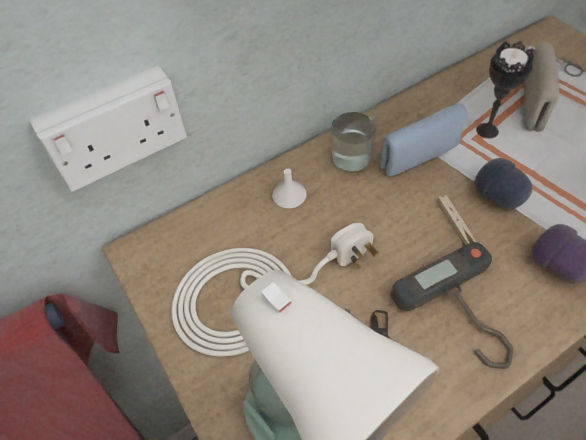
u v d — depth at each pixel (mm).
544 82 755
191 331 625
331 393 317
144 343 964
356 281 660
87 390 766
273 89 706
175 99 582
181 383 592
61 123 529
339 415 308
